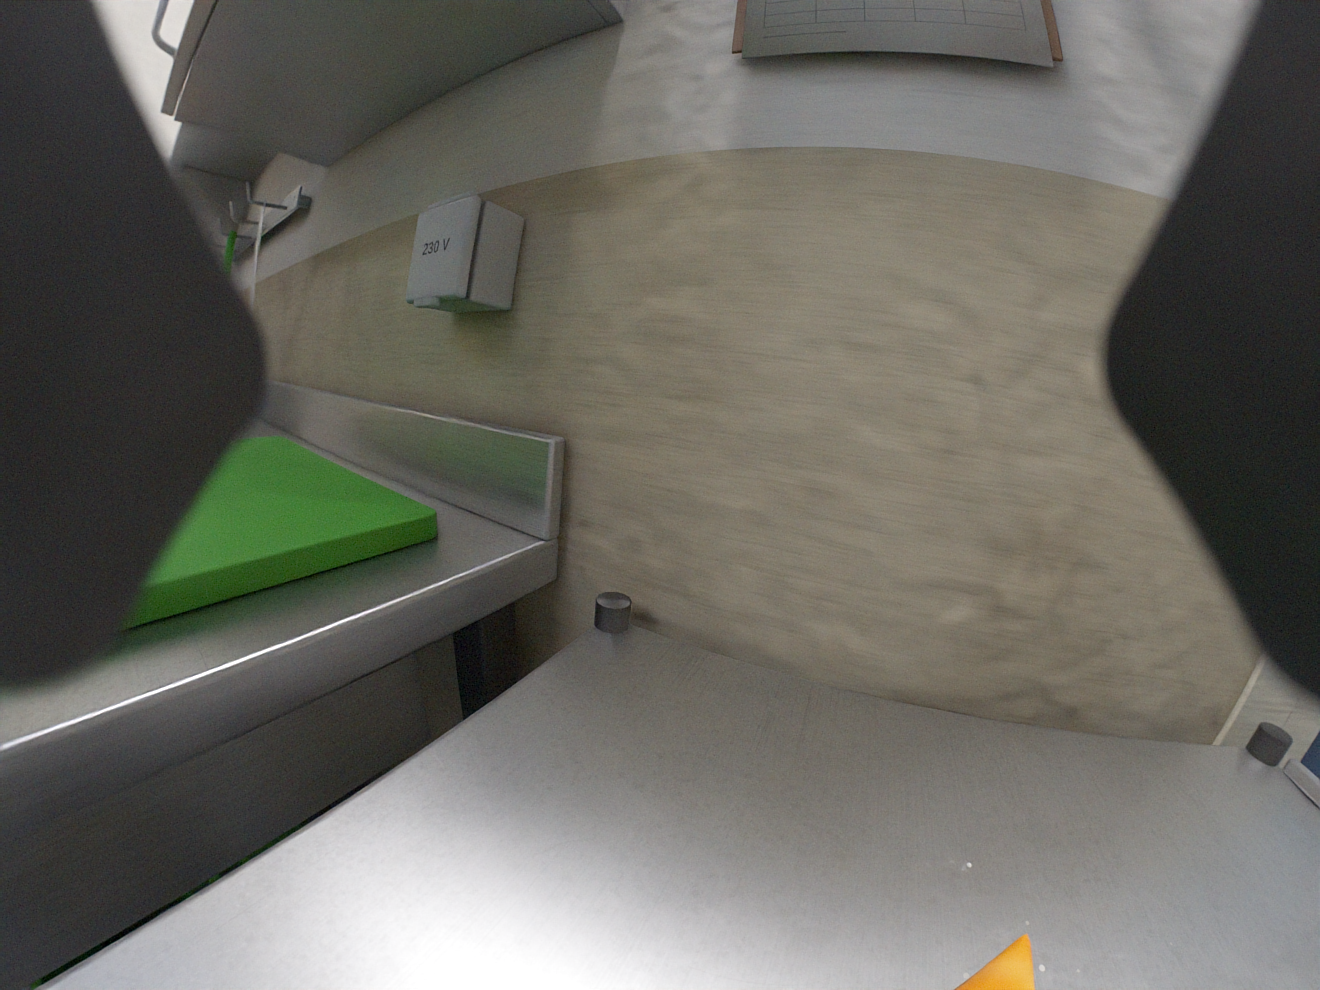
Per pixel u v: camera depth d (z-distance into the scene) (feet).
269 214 1.842
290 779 0.577
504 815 0.410
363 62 0.903
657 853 0.391
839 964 0.245
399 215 1.313
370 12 0.694
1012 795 0.435
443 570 0.787
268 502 0.762
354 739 0.742
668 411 0.939
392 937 0.221
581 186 0.971
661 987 0.229
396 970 0.191
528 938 0.261
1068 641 0.617
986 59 0.540
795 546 0.853
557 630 1.154
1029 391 0.630
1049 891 0.266
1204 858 0.206
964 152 0.610
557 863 0.358
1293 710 0.316
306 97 1.008
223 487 0.774
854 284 0.747
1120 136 0.452
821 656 0.849
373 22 0.736
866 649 0.806
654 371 0.942
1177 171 0.408
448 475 1.167
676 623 0.988
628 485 1.001
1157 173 0.432
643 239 0.918
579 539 1.079
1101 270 0.531
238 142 1.755
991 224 0.616
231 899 0.180
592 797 0.467
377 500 0.928
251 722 0.384
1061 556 0.622
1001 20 0.476
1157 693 0.514
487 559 0.876
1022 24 0.459
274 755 0.552
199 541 0.516
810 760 0.562
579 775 0.502
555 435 1.075
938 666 0.742
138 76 1.252
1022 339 0.624
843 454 0.795
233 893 0.186
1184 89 0.349
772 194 0.786
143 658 0.300
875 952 0.252
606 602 0.902
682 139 0.848
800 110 0.730
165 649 0.333
